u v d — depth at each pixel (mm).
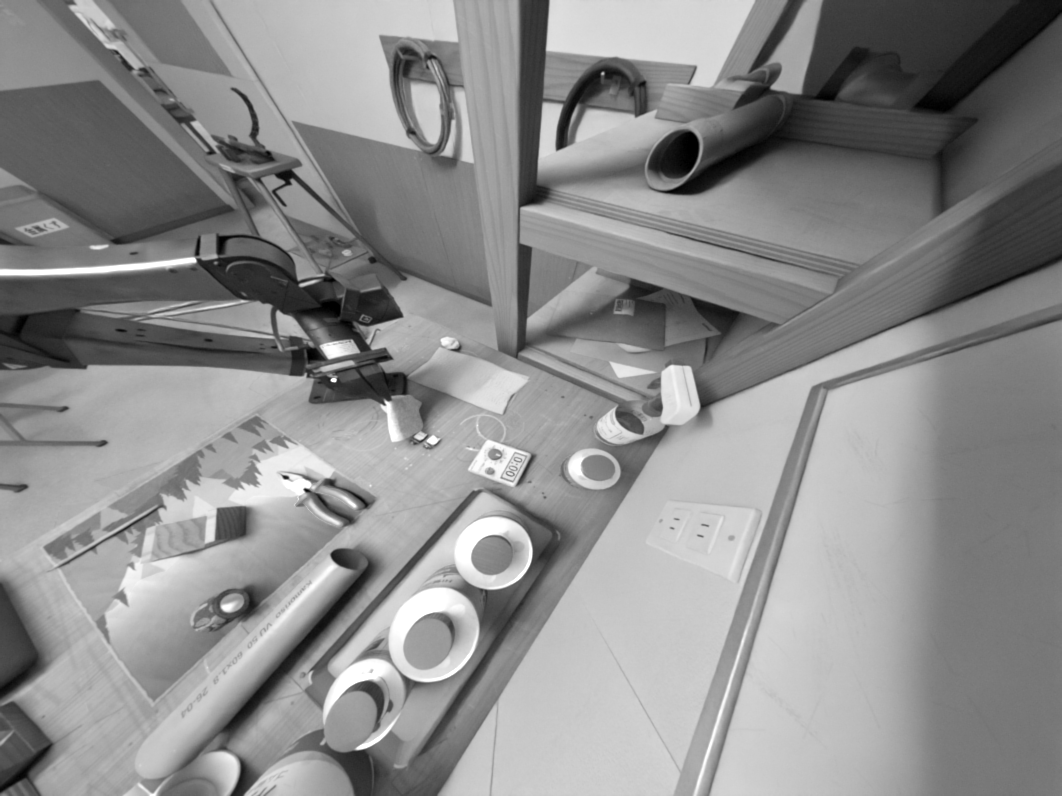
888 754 80
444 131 917
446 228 1413
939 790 70
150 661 318
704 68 585
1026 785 63
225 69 1214
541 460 458
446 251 1581
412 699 302
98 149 1895
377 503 418
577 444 474
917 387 153
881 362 198
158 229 2319
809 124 356
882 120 327
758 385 328
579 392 534
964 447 116
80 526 395
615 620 237
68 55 1640
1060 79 266
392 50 838
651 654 182
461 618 270
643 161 322
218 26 1040
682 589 200
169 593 353
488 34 180
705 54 569
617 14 581
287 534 392
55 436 1315
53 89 1667
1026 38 395
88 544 382
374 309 333
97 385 1479
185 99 1529
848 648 102
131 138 1960
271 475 438
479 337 1708
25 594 352
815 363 264
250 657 282
